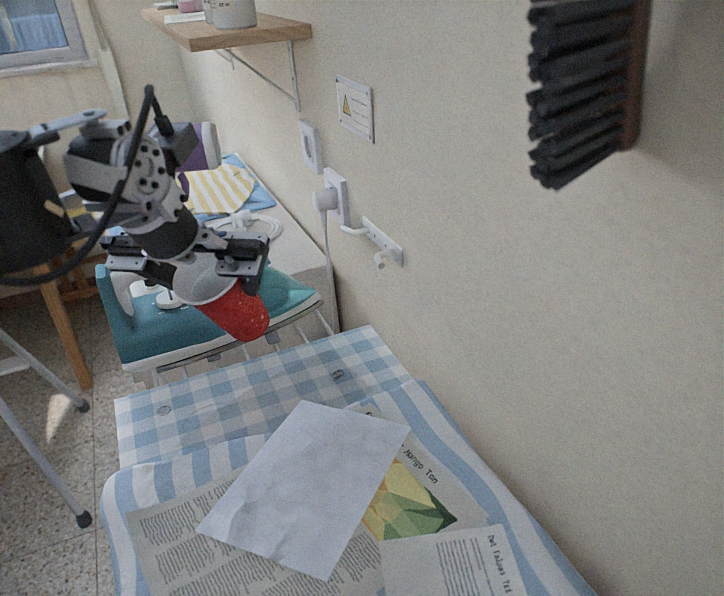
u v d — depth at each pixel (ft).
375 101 2.523
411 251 2.588
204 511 1.977
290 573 1.757
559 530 2.032
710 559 1.406
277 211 4.534
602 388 1.612
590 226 1.487
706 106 1.107
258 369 2.646
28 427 6.823
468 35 1.759
